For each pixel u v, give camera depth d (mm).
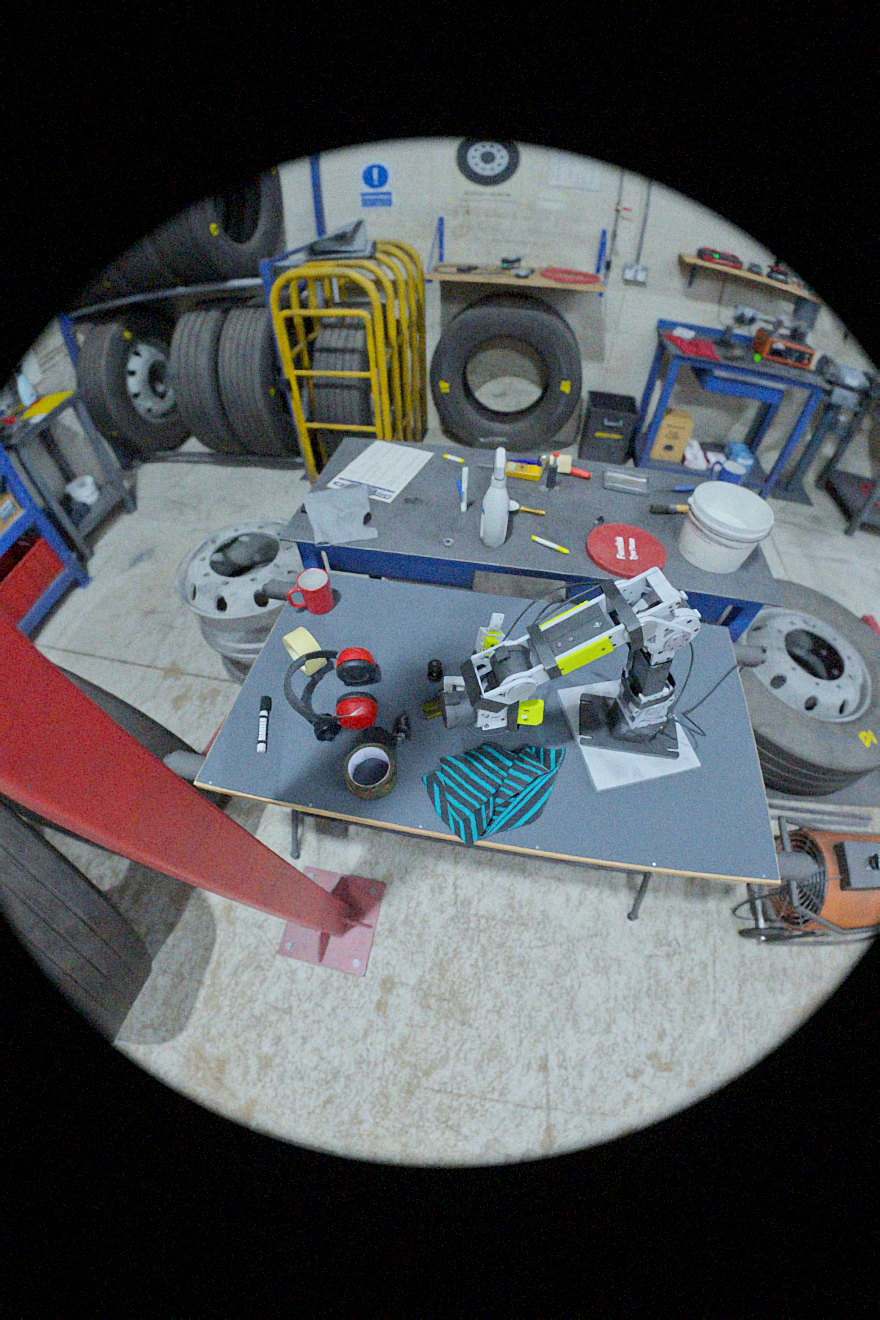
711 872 790
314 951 1376
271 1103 1101
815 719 1570
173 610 2295
